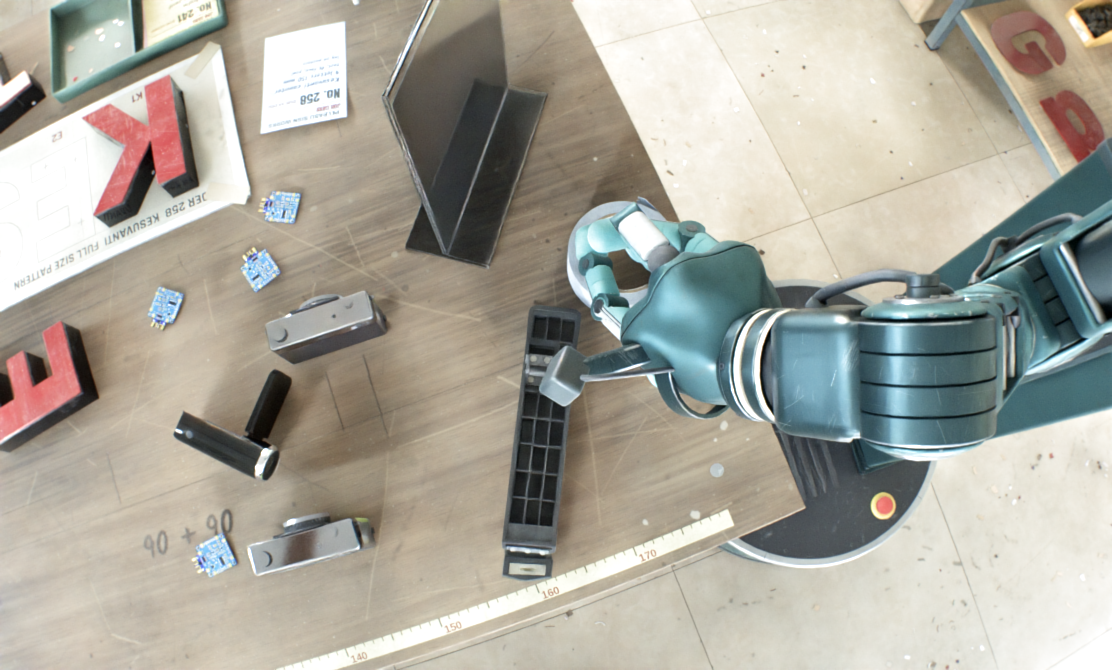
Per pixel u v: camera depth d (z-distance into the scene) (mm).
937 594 1449
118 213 763
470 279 771
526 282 770
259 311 762
